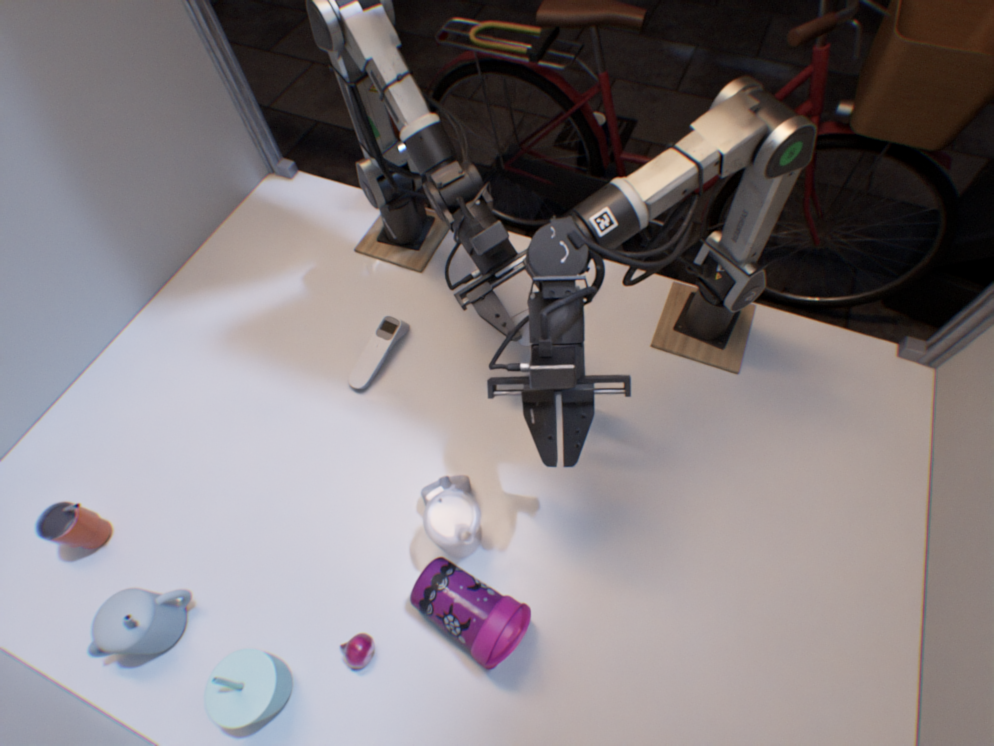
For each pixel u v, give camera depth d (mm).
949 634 638
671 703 656
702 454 814
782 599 710
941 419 808
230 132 1045
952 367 827
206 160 1016
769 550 741
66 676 694
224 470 829
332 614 720
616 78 2779
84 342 913
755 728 641
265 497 805
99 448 855
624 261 521
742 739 636
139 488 819
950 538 695
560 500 787
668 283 980
